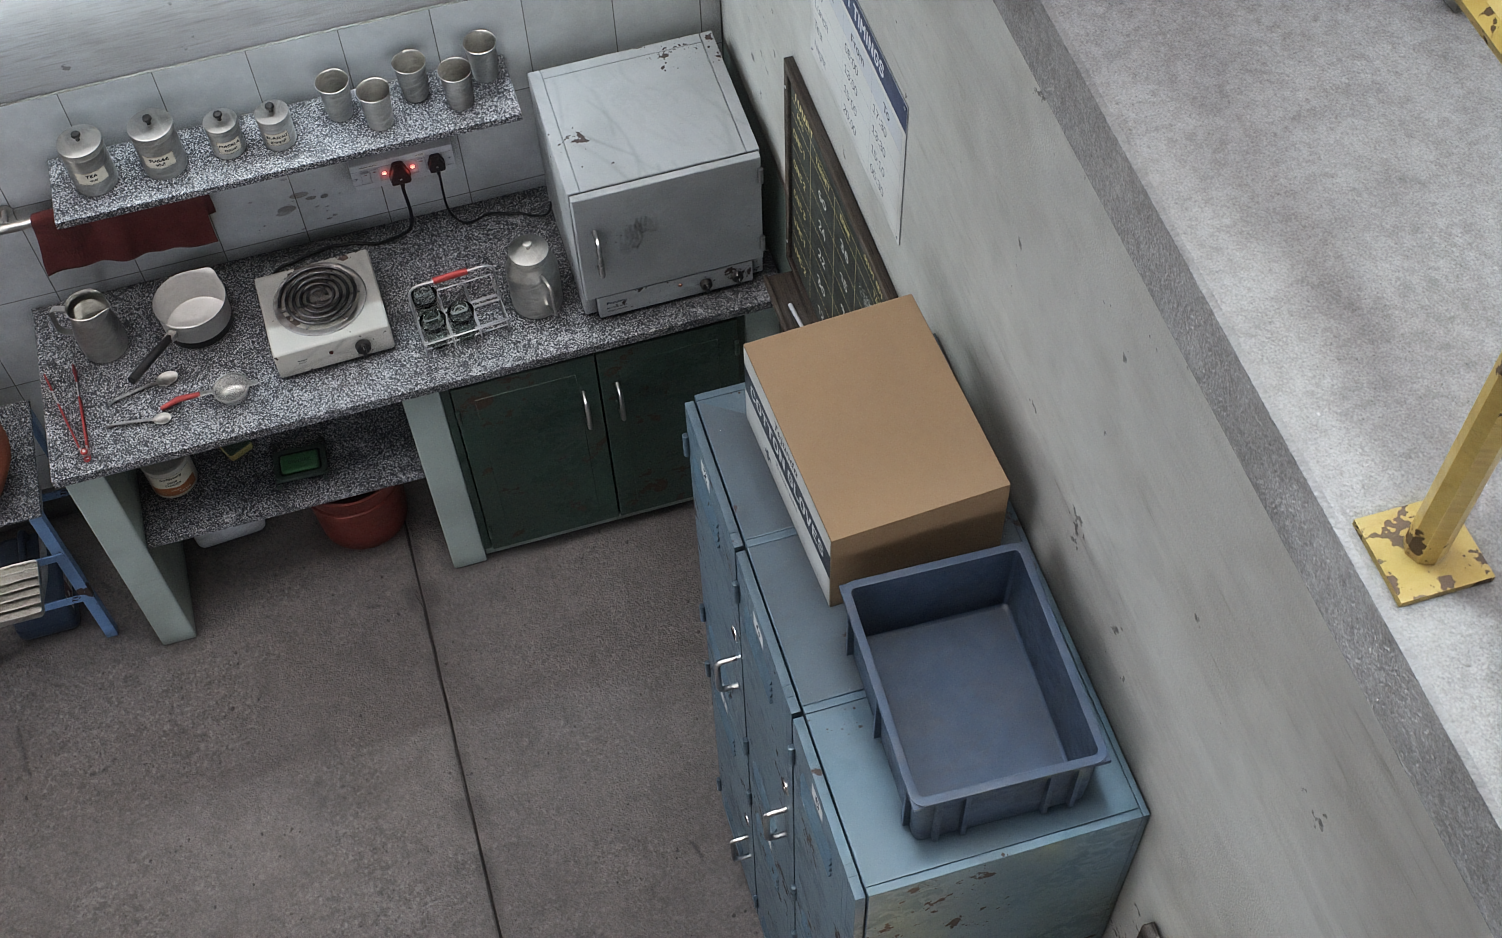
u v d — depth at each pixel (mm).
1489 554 1681
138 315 4452
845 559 2772
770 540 2951
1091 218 2292
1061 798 2665
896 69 2983
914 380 2864
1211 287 1859
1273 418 1777
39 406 4767
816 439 2812
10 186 4146
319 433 4736
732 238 4263
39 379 4684
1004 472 2769
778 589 2902
